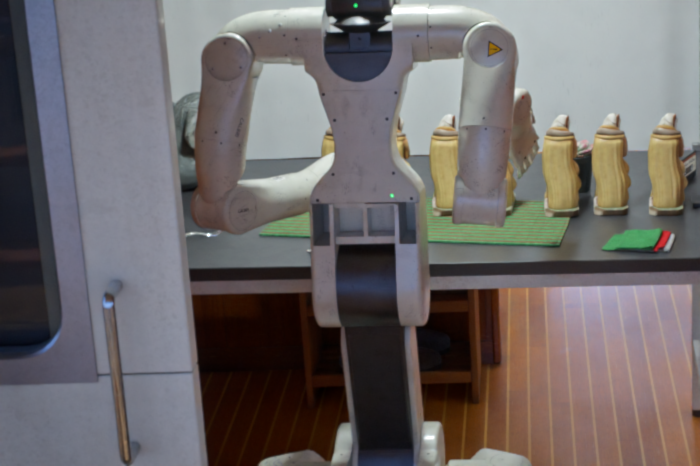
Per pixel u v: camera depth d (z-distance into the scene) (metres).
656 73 4.113
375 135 2.952
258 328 4.701
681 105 4.144
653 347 4.785
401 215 3.003
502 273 3.429
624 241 3.479
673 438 4.217
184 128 3.958
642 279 3.429
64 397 2.133
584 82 4.132
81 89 2.012
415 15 2.921
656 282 3.429
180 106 3.969
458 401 4.482
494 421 4.354
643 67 4.109
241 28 2.943
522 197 3.834
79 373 2.120
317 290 2.982
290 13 2.944
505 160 2.889
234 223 2.958
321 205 3.069
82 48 1.997
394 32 2.916
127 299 2.091
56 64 2.001
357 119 2.949
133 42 1.993
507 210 3.684
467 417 4.384
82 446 2.153
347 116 2.949
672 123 3.666
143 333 2.105
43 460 2.160
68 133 2.026
